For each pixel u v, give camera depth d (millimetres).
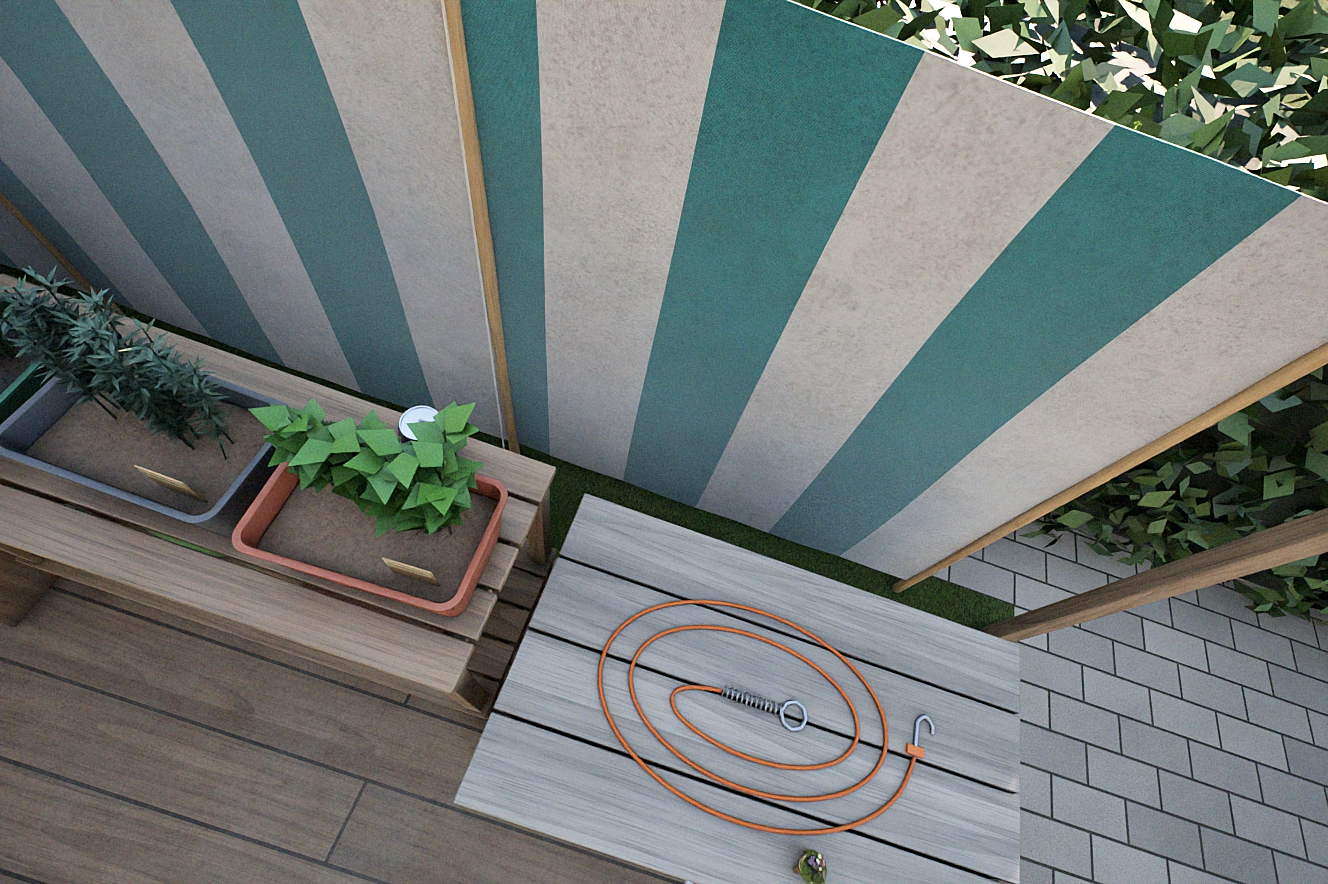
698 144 745
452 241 1007
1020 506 1184
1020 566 1789
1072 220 694
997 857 893
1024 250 745
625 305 1024
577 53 691
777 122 696
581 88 726
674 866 811
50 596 1287
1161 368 828
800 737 918
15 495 815
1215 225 651
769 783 880
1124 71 1001
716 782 868
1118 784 1539
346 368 1475
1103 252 716
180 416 752
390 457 692
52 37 893
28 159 1150
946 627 1050
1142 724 1628
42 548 791
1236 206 630
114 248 1322
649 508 1648
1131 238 692
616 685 903
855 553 1556
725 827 843
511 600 1274
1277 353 757
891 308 881
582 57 693
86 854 1110
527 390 1336
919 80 616
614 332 1087
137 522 828
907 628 1035
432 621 841
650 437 1342
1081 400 917
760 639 973
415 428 697
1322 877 1528
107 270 1414
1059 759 1540
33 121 1059
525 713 862
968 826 905
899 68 612
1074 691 1635
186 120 962
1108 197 659
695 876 810
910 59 602
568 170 829
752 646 970
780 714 915
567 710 874
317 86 828
